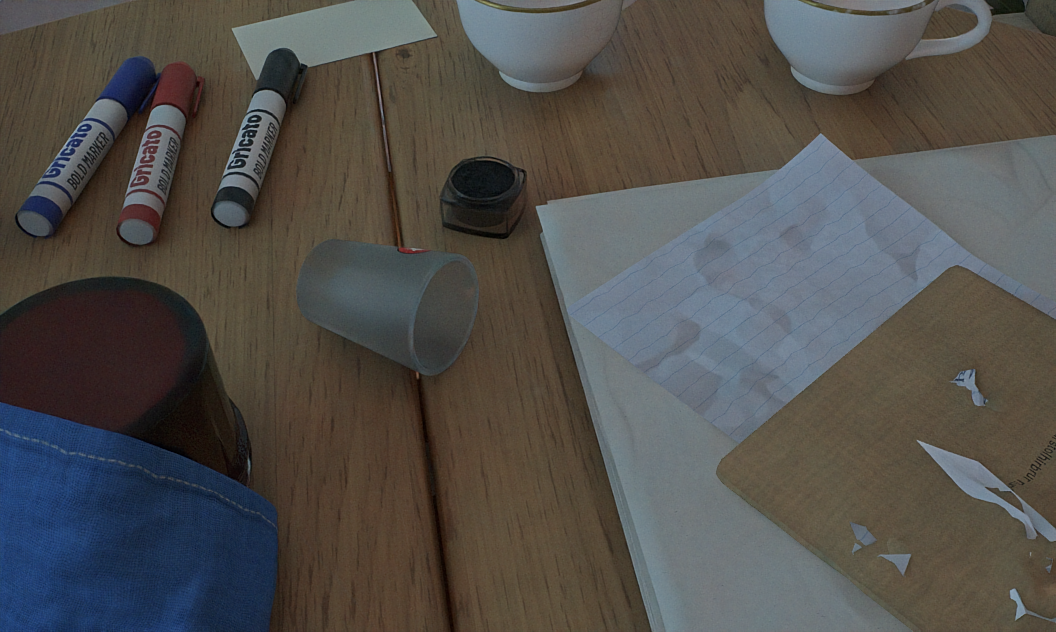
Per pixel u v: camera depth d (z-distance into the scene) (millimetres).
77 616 323
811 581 353
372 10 631
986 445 385
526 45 534
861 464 380
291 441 420
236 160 511
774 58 597
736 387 408
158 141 521
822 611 346
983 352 415
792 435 389
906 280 447
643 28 618
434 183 525
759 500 370
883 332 422
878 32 524
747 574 355
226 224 502
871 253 458
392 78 585
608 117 561
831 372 409
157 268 486
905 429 390
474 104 569
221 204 493
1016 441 386
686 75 586
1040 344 418
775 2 542
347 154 541
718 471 379
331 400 434
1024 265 454
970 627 338
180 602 330
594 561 384
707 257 456
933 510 367
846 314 434
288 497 403
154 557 328
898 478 376
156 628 328
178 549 332
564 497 402
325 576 380
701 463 385
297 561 384
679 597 350
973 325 425
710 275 449
